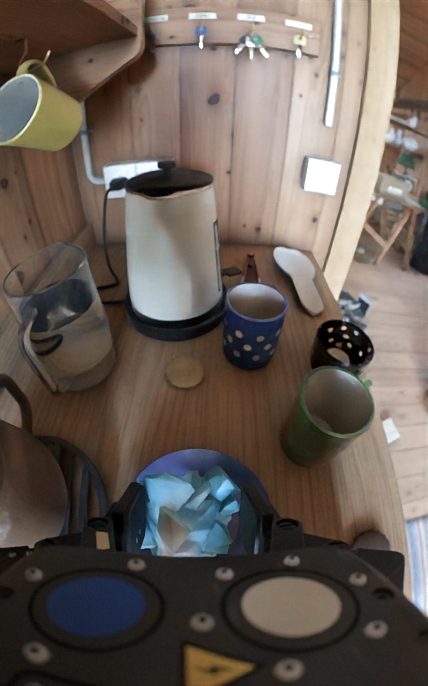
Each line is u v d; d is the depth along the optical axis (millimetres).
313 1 184
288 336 422
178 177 288
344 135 413
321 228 587
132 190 285
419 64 1423
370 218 3037
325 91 347
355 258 2459
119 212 579
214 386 356
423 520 877
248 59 317
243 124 425
